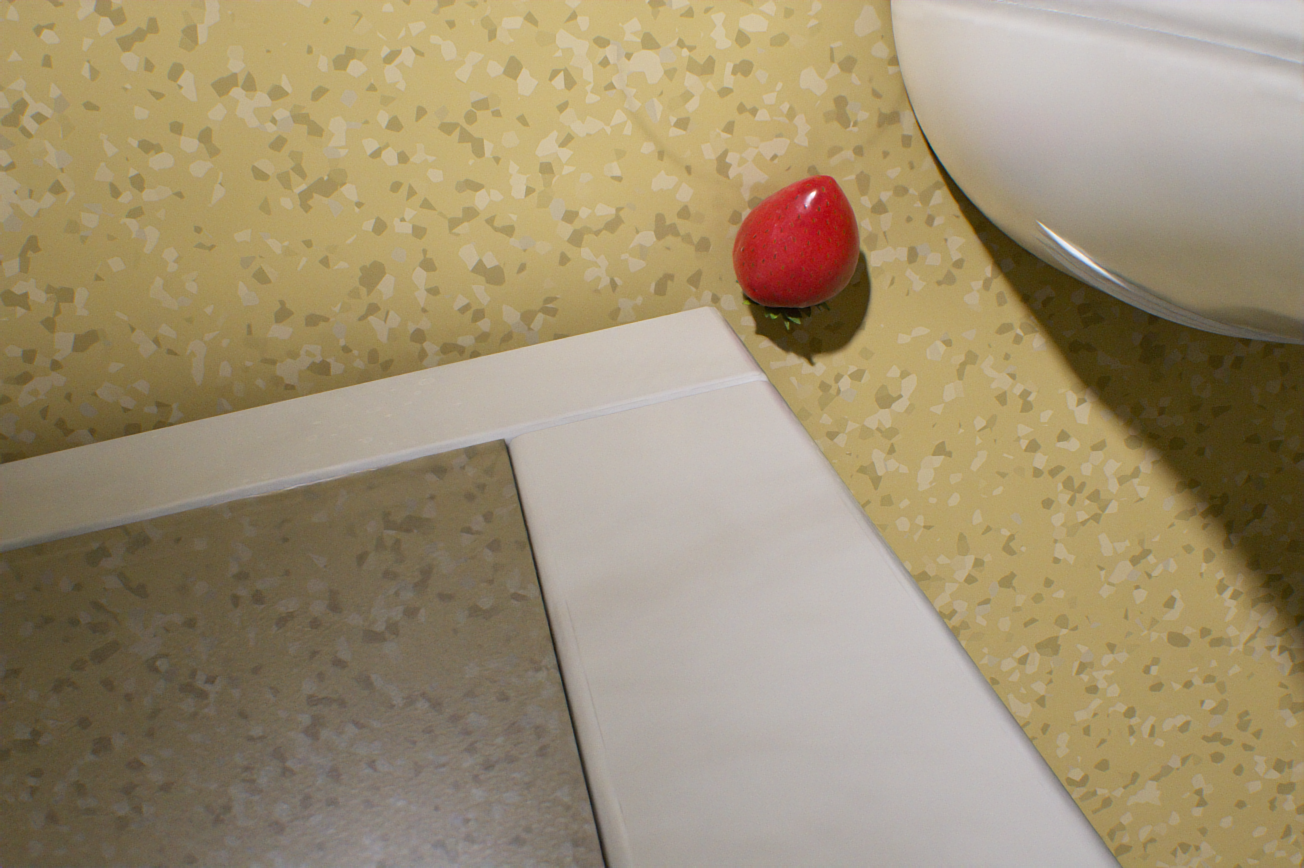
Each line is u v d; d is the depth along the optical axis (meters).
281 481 0.302
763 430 0.281
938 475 0.384
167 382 0.355
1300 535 0.401
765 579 0.232
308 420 0.328
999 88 0.306
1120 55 0.270
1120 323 0.379
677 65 0.349
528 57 0.345
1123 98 0.273
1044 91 0.293
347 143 0.345
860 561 0.232
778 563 0.236
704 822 0.183
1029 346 0.378
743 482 0.263
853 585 0.226
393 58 0.342
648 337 0.336
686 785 0.190
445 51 0.342
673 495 0.263
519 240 0.356
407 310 0.357
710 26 0.348
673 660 0.216
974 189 0.344
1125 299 0.328
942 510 0.387
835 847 0.174
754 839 0.178
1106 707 0.408
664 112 0.352
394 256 0.353
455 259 0.355
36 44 0.332
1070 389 0.382
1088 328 0.379
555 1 0.342
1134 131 0.273
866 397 0.377
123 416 0.356
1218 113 0.249
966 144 0.330
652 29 0.346
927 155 0.362
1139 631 0.403
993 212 0.345
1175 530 0.396
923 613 0.216
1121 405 0.385
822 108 0.356
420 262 0.355
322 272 0.352
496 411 0.313
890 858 0.171
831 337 0.371
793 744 0.193
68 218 0.343
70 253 0.345
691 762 0.194
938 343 0.375
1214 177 0.257
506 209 0.354
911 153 0.361
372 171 0.348
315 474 0.302
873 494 0.384
